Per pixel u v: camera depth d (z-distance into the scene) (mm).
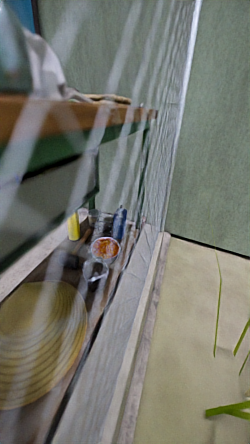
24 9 1246
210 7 952
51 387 519
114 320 659
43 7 1267
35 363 519
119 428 555
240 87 1029
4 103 179
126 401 642
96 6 1144
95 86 1339
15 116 192
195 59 1058
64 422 441
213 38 993
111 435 429
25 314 539
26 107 203
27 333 529
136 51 1155
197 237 1494
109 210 1742
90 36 1223
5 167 219
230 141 1147
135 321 662
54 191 380
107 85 138
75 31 1247
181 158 1302
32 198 326
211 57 1027
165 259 1296
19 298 546
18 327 527
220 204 1321
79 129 308
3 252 288
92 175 529
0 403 482
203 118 1156
